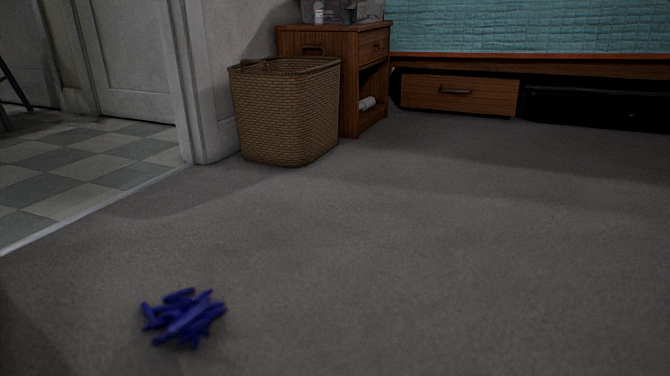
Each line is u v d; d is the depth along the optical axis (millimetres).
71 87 2350
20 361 752
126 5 1979
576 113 1940
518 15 1838
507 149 1704
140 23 1983
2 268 1017
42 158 1724
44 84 2446
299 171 1538
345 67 1765
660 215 1184
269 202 1312
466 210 1236
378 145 1783
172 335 726
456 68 2055
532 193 1330
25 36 2378
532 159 1597
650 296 874
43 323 840
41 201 1353
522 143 1767
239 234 1139
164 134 1996
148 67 2063
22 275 989
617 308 843
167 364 739
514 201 1282
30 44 2385
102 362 746
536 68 1908
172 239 1122
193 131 1577
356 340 781
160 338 770
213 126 1603
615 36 1709
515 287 910
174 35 1445
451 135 1886
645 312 831
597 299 869
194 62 1480
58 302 897
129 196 1374
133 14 1981
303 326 817
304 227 1165
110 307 879
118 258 1045
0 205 1332
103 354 763
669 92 1840
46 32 2255
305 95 1477
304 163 1575
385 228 1151
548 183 1396
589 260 995
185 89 1519
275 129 1518
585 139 1796
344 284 932
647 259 993
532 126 1985
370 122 2021
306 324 821
